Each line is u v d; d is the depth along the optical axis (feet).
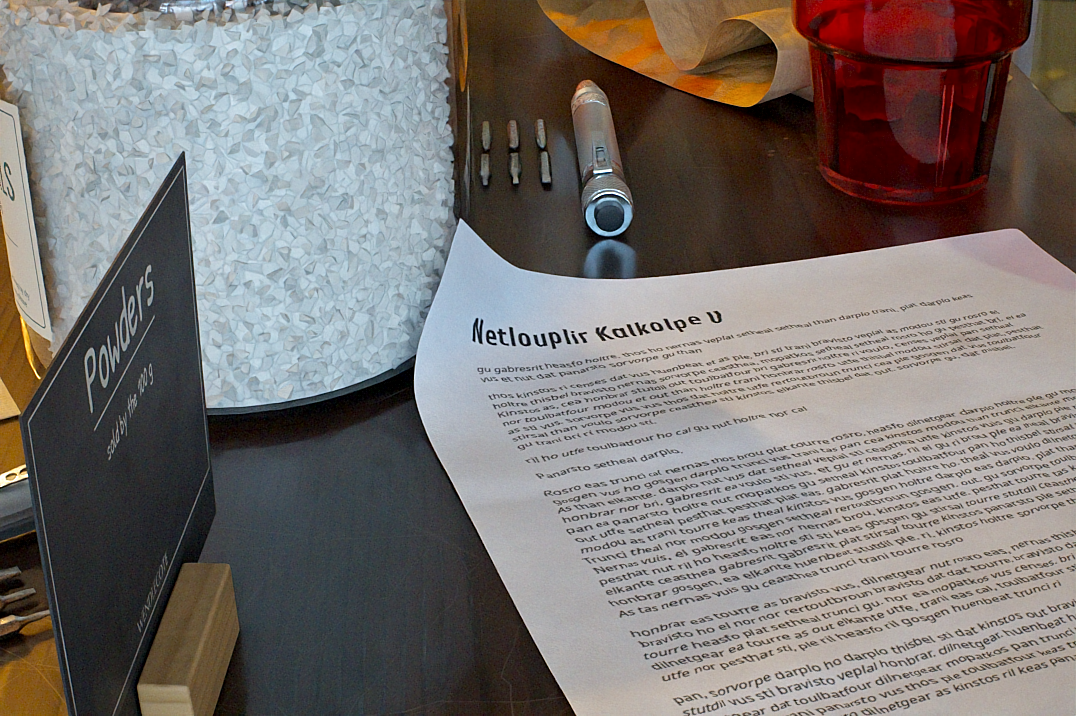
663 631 1.239
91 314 1.003
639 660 1.208
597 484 1.417
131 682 1.102
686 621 1.249
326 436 1.504
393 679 1.202
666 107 2.219
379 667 1.215
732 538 1.342
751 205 1.926
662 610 1.262
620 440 1.475
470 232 1.583
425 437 1.498
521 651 1.227
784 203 1.929
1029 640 1.208
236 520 1.389
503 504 1.395
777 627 1.235
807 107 2.208
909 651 1.203
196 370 1.273
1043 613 1.233
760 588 1.282
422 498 1.411
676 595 1.278
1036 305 1.683
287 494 1.422
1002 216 1.885
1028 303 1.687
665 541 1.341
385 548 1.348
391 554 1.341
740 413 1.507
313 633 1.252
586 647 1.225
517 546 1.340
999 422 1.479
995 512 1.359
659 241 1.846
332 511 1.397
